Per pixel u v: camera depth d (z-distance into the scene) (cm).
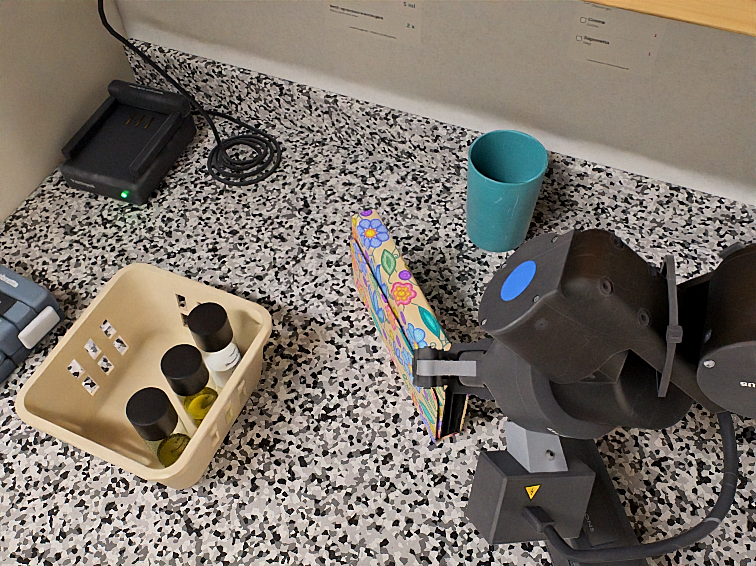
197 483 59.0
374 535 56.0
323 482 58.7
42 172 80.8
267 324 58.6
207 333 56.1
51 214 77.5
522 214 67.8
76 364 66.1
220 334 56.8
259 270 72.1
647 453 59.4
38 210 77.9
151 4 81.1
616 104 65.7
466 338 66.6
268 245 74.0
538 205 76.2
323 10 71.6
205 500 58.1
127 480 59.3
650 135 66.8
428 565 54.5
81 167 76.6
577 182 72.4
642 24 58.8
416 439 60.7
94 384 64.8
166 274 62.0
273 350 66.4
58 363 57.7
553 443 43.1
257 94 82.5
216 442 59.1
